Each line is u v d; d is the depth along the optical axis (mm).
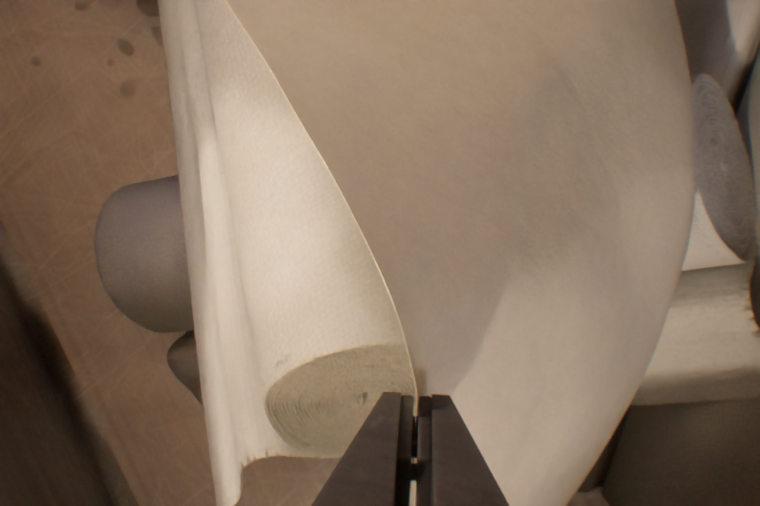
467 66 314
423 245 268
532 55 325
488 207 289
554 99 320
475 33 322
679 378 413
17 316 498
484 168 296
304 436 365
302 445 369
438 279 266
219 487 396
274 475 489
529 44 327
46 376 494
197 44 438
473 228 282
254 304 353
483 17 327
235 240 403
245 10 297
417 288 259
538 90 319
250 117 371
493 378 279
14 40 519
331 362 336
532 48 326
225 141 379
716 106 393
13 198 512
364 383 347
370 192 268
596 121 327
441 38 317
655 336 349
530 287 288
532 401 295
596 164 320
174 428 495
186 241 437
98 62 514
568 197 309
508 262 285
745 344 397
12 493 418
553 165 310
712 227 372
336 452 374
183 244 440
